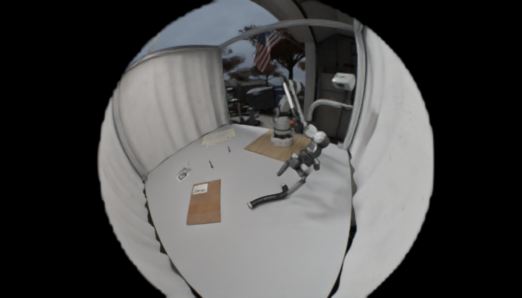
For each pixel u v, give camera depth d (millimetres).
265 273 187
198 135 873
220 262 204
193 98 706
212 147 721
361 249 144
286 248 244
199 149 715
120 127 209
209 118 921
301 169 299
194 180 469
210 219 314
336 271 155
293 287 145
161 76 369
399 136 125
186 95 627
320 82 1691
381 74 163
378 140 257
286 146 650
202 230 281
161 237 217
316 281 147
